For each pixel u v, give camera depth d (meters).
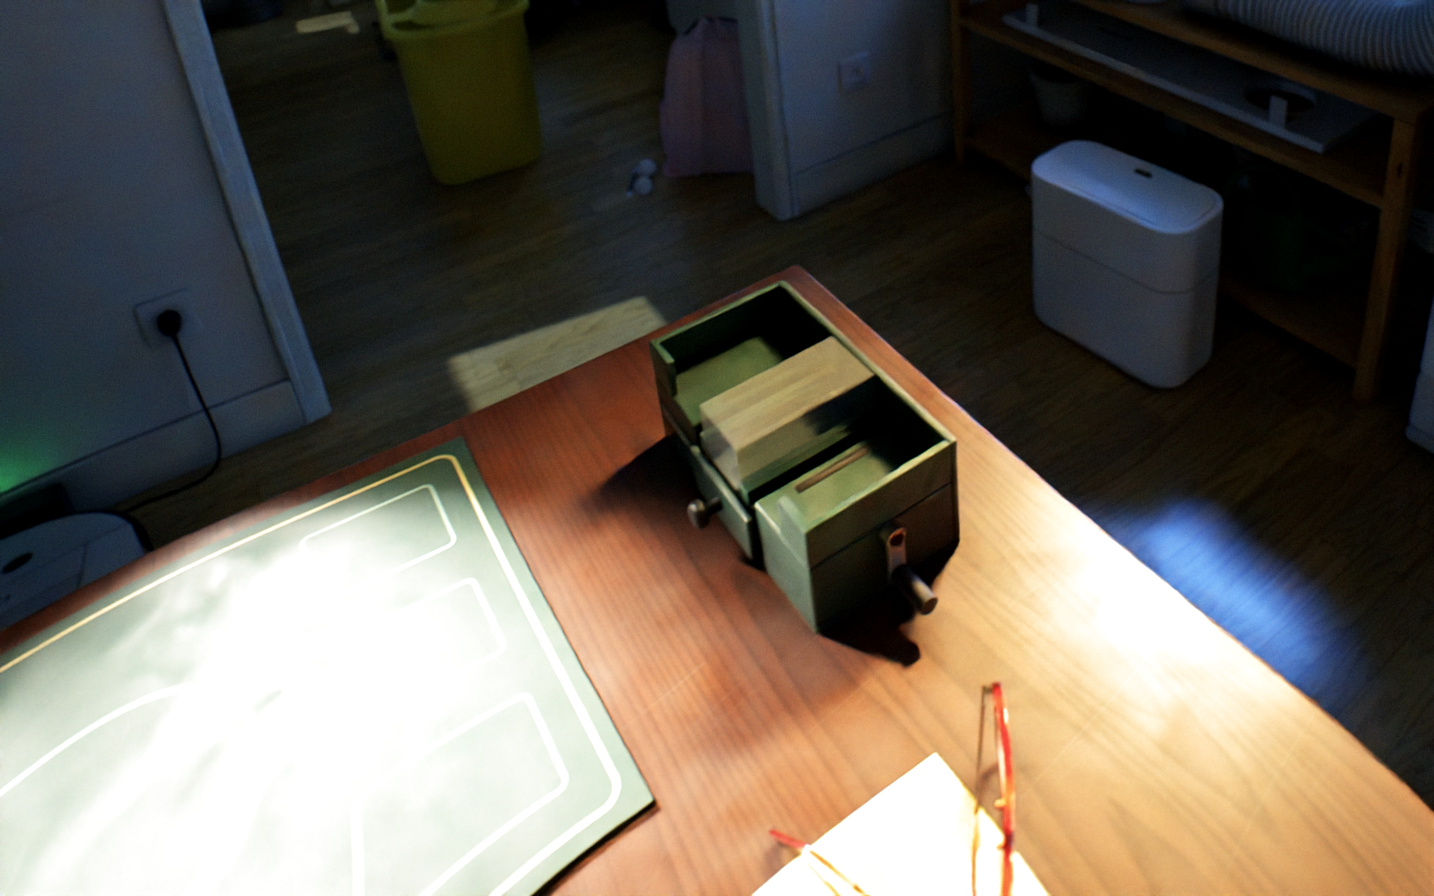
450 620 0.628
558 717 0.566
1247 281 1.937
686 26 3.209
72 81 1.483
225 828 0.533
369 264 2.294
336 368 1.969
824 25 2.279
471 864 0.501
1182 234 1.671
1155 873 0.481
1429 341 1.521
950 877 0.482
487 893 0.490
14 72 1.437
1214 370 1.837
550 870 0.495
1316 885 0.478
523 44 2.579
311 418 1.824
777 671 0.593
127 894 0.524
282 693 0.586
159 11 1.532
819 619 0.610
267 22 3.763
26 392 1.554
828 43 2.299
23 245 1.499
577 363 1.954
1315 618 1.365
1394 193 1.584
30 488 1.587
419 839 0.513
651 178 2.568
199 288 1.666
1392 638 1.325
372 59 3.382
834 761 0.540
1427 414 1.552
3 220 1.477
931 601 0.605
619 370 0.846
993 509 0.696
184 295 1.646
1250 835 0.493
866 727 0.557
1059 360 1.885
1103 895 0.474
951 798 0.516
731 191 2.487
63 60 1.469
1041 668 0.585
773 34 2.198
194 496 1.667
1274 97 1.785
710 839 0.505
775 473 0.662
